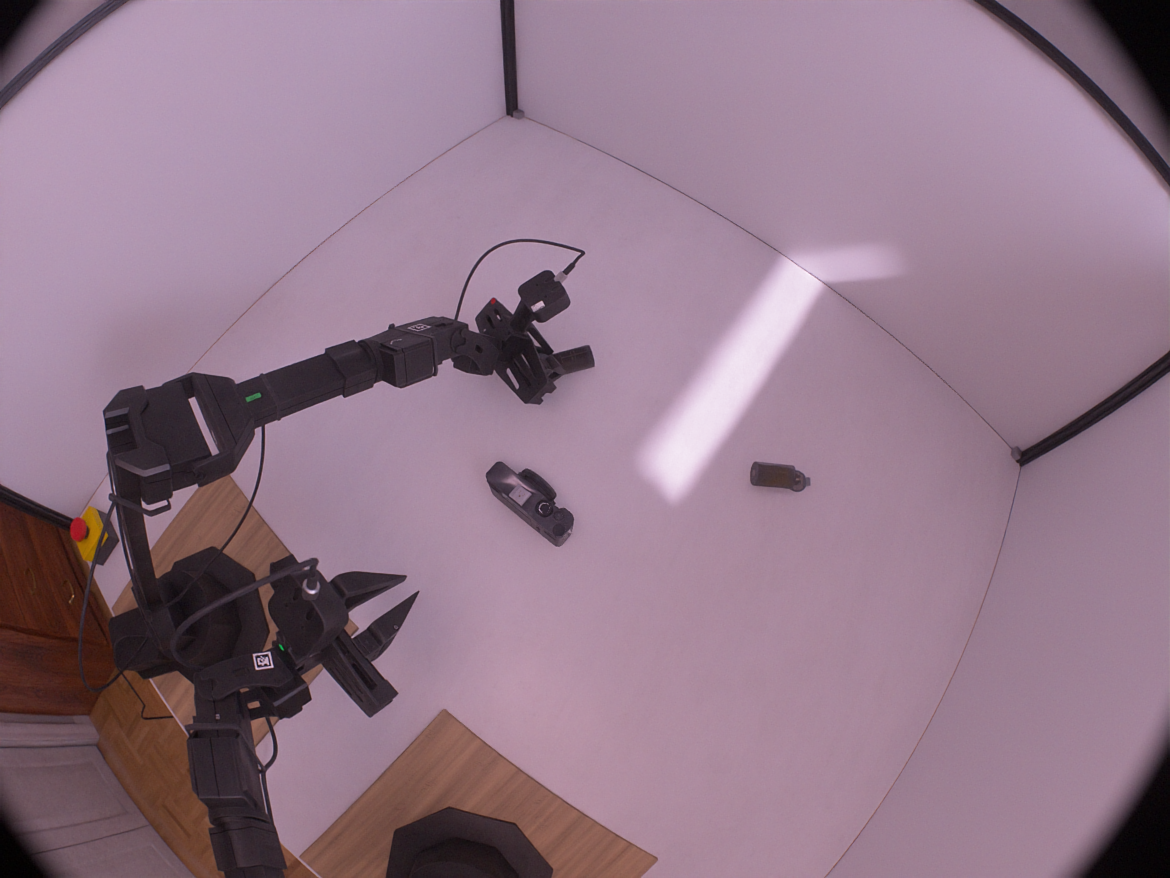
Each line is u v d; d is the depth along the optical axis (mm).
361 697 349
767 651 591
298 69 535
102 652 1063
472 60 790
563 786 524
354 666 375
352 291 787
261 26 429
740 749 541
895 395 741
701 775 529
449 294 785
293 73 534
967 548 641
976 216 503
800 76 545
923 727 535
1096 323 421
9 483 432
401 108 756
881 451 702
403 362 459
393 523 645
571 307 779
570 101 871
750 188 780
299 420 697
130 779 982
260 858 184
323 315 768
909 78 428
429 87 766
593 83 799
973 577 622
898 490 678
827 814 495
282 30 460
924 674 567
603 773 531
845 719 550
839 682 571
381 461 677
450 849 438
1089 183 309
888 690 562
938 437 715
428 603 608
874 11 382
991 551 637
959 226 538
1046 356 540
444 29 681
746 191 791
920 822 389
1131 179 242
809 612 610
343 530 639
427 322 526
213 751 218
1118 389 434
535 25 746
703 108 706
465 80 819
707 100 688
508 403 714
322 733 532
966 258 564
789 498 671
